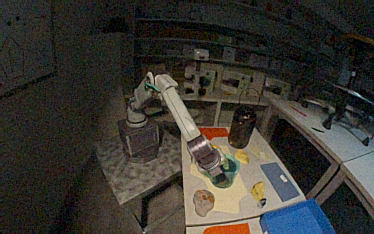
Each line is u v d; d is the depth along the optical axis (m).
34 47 0.554
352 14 1.056
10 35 0.327
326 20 1.455
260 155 0.801
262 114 2.238
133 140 0.720
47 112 0.820
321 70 1.903
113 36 1.175
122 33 1.237
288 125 2.301
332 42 1.670
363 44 0.416
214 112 1.776
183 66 1.932
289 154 1.953
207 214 0.482
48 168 0.800
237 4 1.446
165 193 1.307
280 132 2.413
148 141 0.800
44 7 0.506
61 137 1.005
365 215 0.778
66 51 0.934
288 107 0.863
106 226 0.900
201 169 0.399
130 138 0.702
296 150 2.048
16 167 0.480
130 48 1.571
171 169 0.782
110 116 1.604
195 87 0.998
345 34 0.484
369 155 0.408
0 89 0.350
